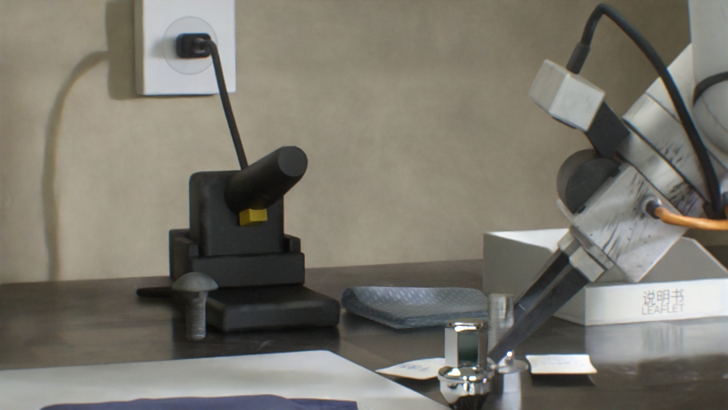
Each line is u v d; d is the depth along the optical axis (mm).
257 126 1655
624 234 1030
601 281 1516
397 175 1707
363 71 1686
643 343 1238
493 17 1727
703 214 1826
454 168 1726
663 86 1043
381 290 1399
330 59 1674
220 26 1600
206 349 1231
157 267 1634
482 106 1731
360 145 1691
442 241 1728
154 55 1582
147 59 1580
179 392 1073
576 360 1133
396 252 1713
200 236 1382
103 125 1606
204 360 1180
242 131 1651
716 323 1318
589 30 1058
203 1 1593
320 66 1671
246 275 1380
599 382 1101
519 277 1415
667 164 1029
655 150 1032
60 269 1603
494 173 1741
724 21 969
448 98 1718
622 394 1062
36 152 1587
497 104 1736
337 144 1684
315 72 1670
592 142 1050
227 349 1230
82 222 1607
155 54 1582
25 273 1593
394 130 1702
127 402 973
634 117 1045
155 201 1628
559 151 1763
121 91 1609
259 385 1094
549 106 1014
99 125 1605
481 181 1737
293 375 1126
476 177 1735
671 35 1796
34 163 1587
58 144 1593
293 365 1161
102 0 1596
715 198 1028
